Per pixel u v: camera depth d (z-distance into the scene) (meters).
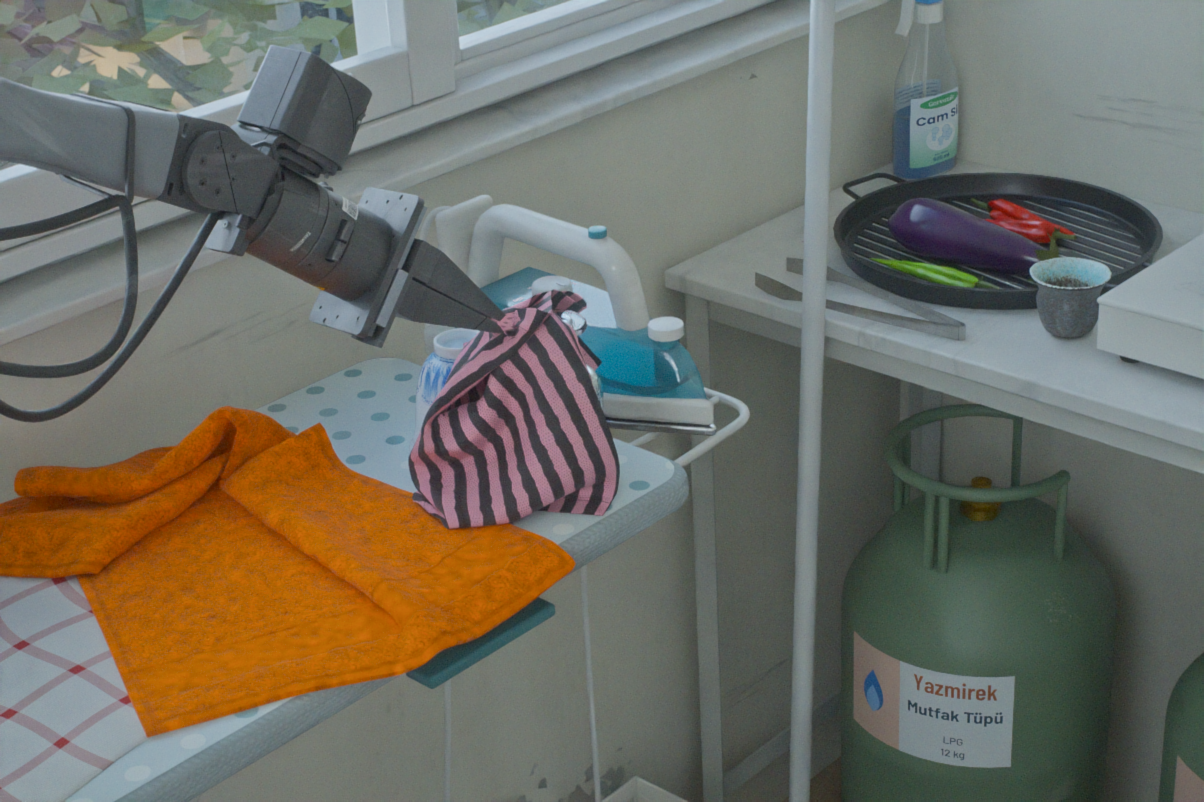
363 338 1.362
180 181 1.222
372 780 1.956
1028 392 1.783
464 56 1.839
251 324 1.690
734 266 2.045
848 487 2.459
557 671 2.127
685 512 2.222
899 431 2.182
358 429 1.579
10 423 1.539
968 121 2.274
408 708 1.967
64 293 1.507
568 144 1.921
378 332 1.351
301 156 1.346
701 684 2.266
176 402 1.653
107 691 1.265
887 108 2.303
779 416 2.308
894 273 1.947
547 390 1.406
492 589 1.351
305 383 1.753
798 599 2.027
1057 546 2.114
